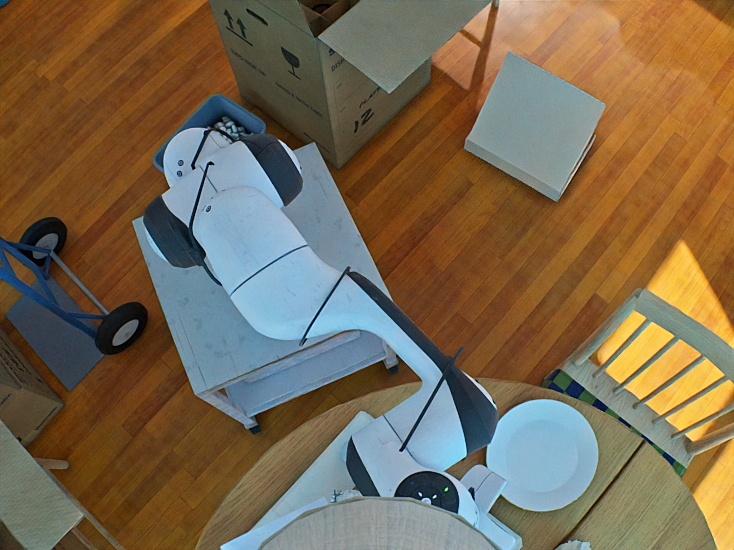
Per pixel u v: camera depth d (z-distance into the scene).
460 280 2.210
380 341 1.933
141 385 2.135
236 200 0.812
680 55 2.464
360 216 2.287
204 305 1.543
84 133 2.430
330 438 1.324
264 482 1.301
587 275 2.201
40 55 2.562
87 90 2.491
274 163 0.894
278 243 0.805
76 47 2.562
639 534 1.240
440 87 2.431
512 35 2.498
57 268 2.267
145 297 2.225
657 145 2.341
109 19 2.599
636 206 2.270
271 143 0.902
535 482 1.254
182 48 2.529
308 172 1.636
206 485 2.034
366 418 1.312
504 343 2.143
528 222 2.263
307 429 1.331
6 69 2.552
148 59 2.521
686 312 2.151
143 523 1.999
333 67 1.826
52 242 2.199
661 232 2.239
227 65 2.493
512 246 2.239
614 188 2.293
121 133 2.421
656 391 1.499
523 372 2.113
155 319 2.201
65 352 2.168
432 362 0.819
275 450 1.320
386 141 2.369
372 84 2.085
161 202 0.889
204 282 1.560
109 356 2.167
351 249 1.573
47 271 2.223
